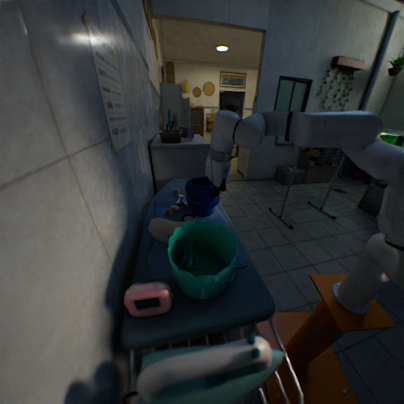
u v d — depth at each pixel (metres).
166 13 1.842
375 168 0.344
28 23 0.165
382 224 0.404
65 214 0.223
